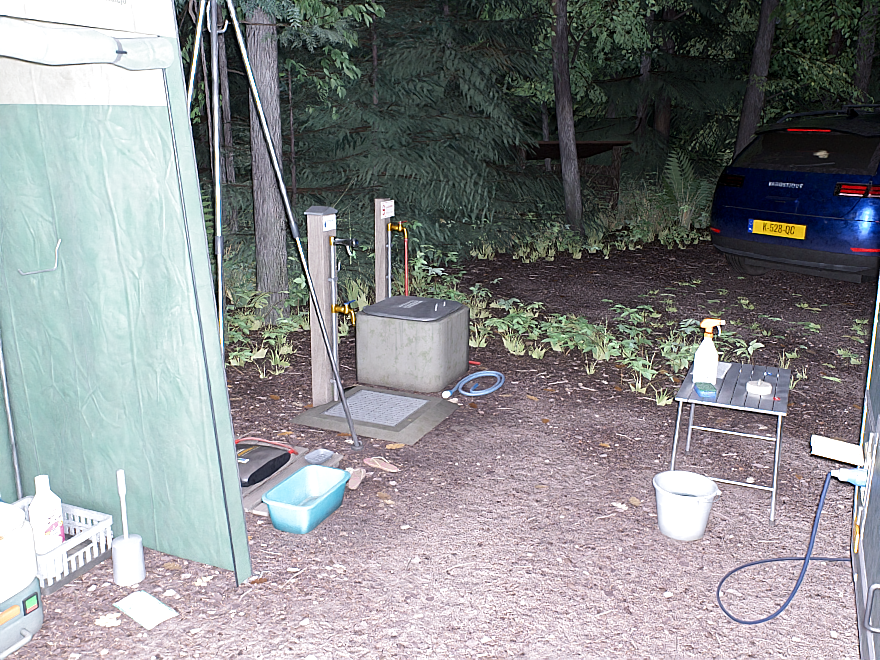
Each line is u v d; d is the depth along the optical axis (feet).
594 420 13.719
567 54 31.060
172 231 7.998
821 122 22.887
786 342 18.723
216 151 9.699
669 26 44.662
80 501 9.631
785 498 11.005
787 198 22.223
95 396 9.059
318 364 13.955
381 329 15.116
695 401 10.279
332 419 13.327
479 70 27.136
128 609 8.320
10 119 8.479
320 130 24.464
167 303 8.287
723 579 9.007
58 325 9.043
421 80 24.249
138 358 8.685
